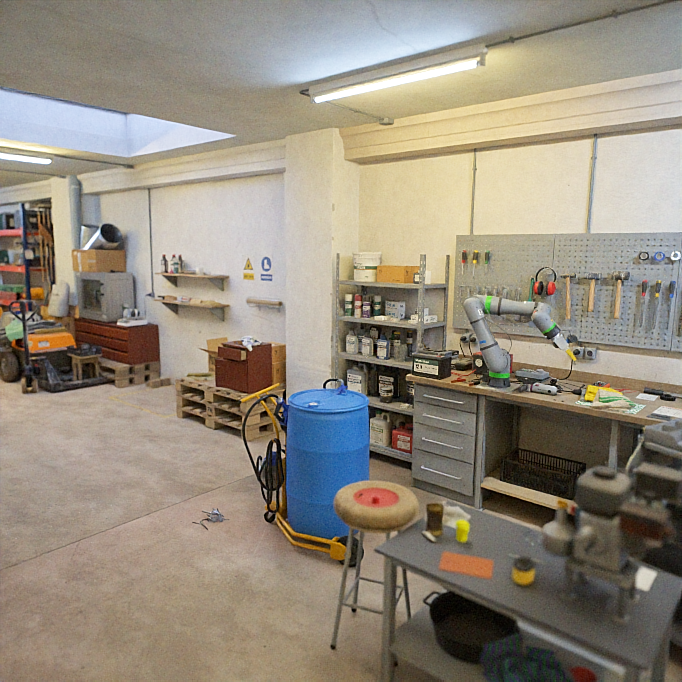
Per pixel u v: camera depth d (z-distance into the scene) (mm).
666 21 2572
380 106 4125
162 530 3623
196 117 4537
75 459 4829
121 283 7732
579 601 1926
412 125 4438
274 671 2418
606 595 1962
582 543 1891
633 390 3794
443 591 2673
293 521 3426
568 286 3943
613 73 3313
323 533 3329
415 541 2313
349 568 3214
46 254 9192
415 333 4944
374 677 2391
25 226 9082
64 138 5962
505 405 4217
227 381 5417
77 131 6056
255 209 6141
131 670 2413
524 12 2496
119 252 7941
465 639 2338
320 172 4982
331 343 5118
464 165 4470
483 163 4364
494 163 4306
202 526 3683
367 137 4765
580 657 2246
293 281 5349
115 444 5214
